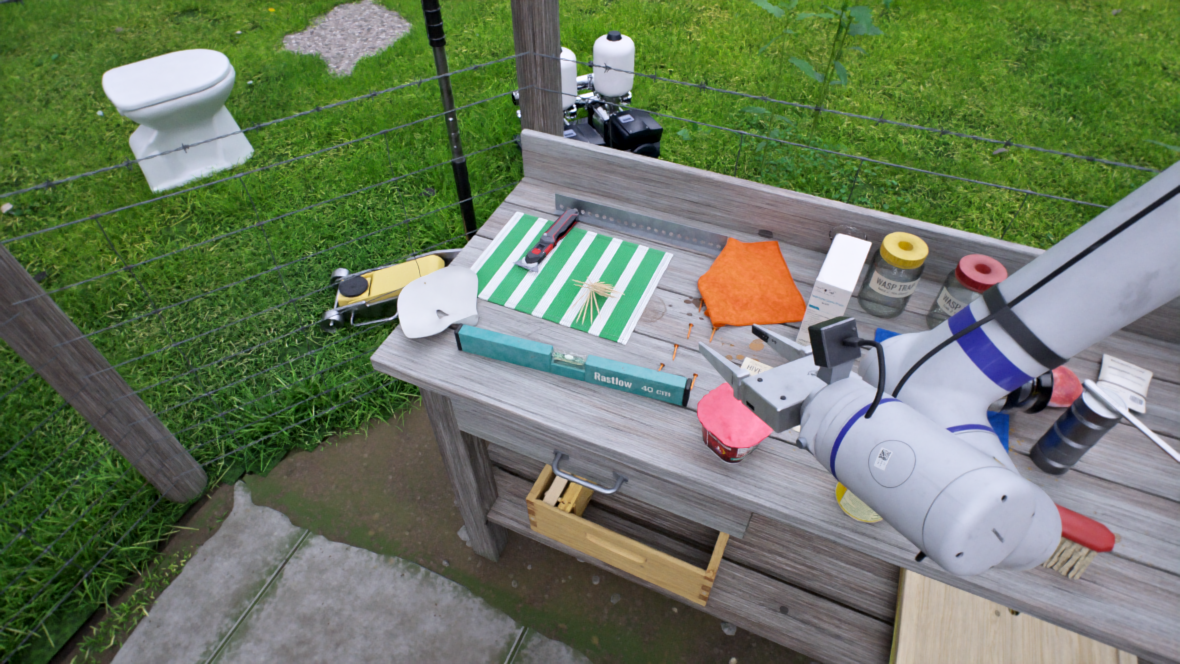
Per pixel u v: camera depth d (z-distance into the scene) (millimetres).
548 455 1131
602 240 1326
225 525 1792
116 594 1667
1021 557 648
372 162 2927
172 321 2297
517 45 1542
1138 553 888
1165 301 605
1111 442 1003
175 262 2478
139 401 1605
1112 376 1069
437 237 2525
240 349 2204
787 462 988
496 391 1084
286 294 2366
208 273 2426
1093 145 2919
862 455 604
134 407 1581
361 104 3237
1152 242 581
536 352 1077
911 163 2829
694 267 1276
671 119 3061
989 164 2824
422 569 1702
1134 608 840
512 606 1635
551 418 1047
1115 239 600
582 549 1458
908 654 1270
